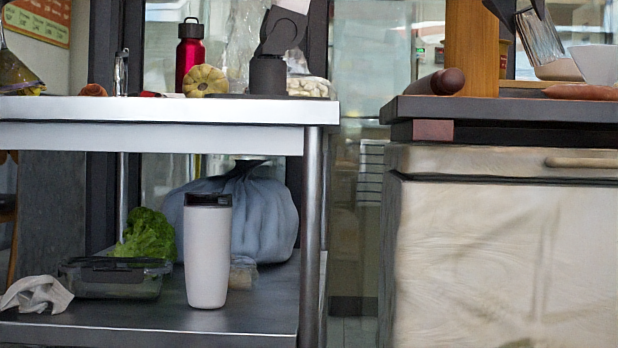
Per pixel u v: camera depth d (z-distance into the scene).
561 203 1.366
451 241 1.367
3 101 1.410
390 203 1.563
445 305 1.371
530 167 1.362
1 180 5.964
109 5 2.595
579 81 2.128
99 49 2.600
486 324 1.372
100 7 2.595
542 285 1.366
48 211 3.069
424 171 1.365
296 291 1.853
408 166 1.368
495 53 1.787
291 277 2.044
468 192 1.369
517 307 1.371
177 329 1.447
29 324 1.449
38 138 1.446
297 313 1.614
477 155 1.363
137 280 1.643
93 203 2.615
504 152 1.362
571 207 1.366
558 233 1.367
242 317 1.564
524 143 2.031
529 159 1.361
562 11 10.785
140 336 1.443
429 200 1.372
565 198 1.365
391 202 1.550
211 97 1.469
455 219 1.366
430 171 1.365
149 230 2.034
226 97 1.471
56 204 3.030
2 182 5.983
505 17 1.614
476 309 1.370
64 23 7.235
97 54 2.600
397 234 1.388
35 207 3.133
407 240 1.373
